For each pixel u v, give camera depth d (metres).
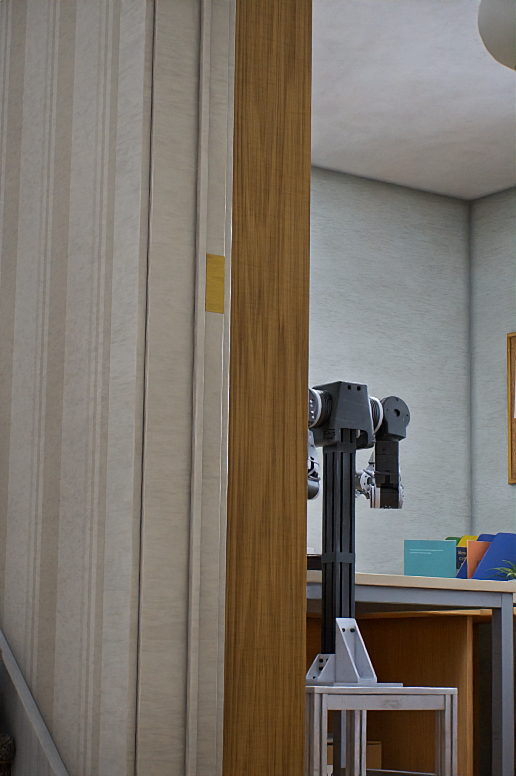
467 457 7.107
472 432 7.126
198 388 2.378
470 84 5.869
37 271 2.635
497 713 4.938
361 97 6.018
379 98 6.025
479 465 7.071
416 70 5.743
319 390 4.527
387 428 4.595
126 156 2.424
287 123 2.858
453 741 4.396
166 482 2.341
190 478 2.364
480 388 7.115
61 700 2.440
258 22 2.850
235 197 2.779
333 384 4.524
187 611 2.335
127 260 2.391
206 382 2.399
